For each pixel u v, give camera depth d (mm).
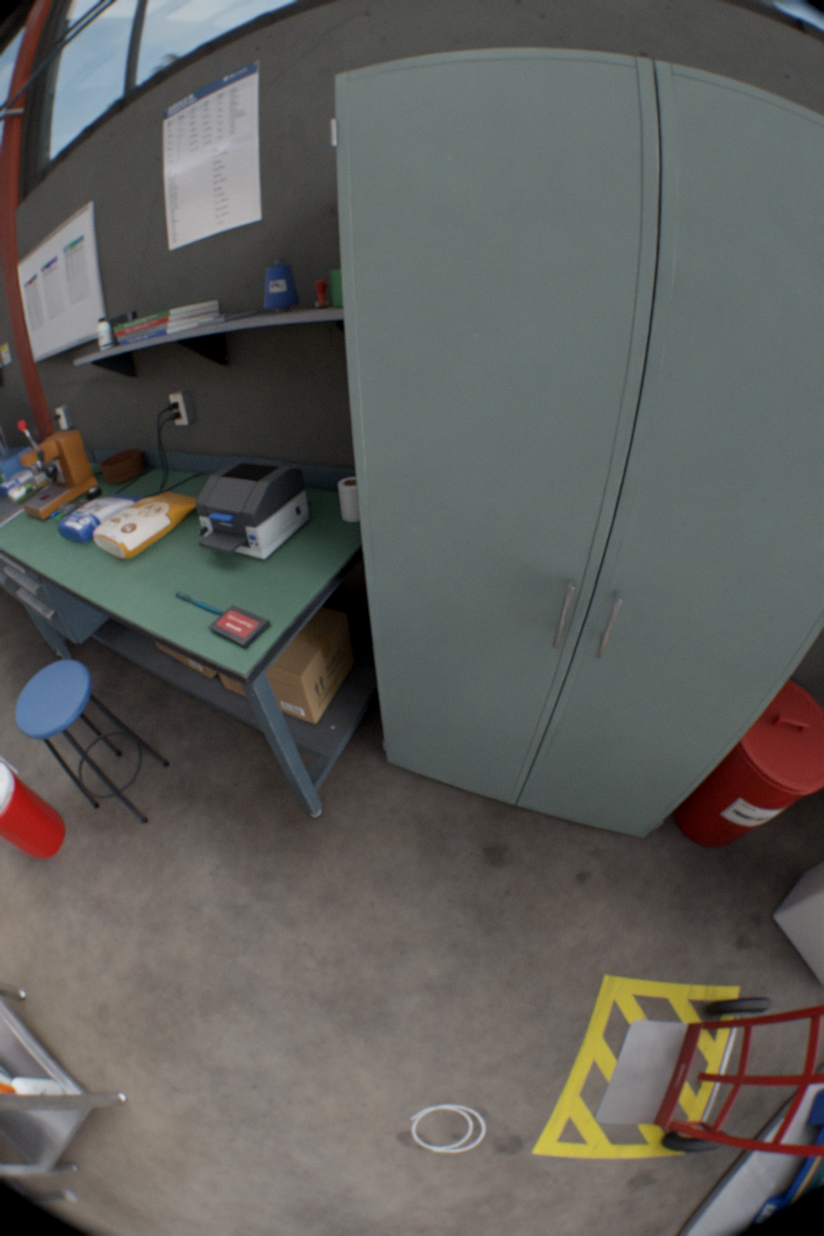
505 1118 554
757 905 920
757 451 466
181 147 737
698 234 332
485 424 625
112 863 1111
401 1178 395
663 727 843
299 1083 646
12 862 1003
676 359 451
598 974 880
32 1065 346
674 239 351
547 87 264
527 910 1069
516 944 989
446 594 865
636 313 437
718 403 457
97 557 1110
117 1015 696
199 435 1479
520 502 682
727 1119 336
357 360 633
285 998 857
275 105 618
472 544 769
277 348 1143
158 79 536
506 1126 531
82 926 904
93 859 1106
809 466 434
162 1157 311
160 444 1353
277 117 647
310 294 1000
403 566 865
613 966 891
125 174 823
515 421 603
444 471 702
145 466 1638
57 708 965
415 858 1221
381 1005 859
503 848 1234
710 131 222
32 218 996
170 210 906
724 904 960
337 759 1503
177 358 1289
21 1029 430
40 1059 379
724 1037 598
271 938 1001
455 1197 327
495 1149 468
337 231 859
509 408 594
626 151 296
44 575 1060
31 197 910
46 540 1223
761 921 870
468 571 809
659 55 277
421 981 916
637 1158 335
